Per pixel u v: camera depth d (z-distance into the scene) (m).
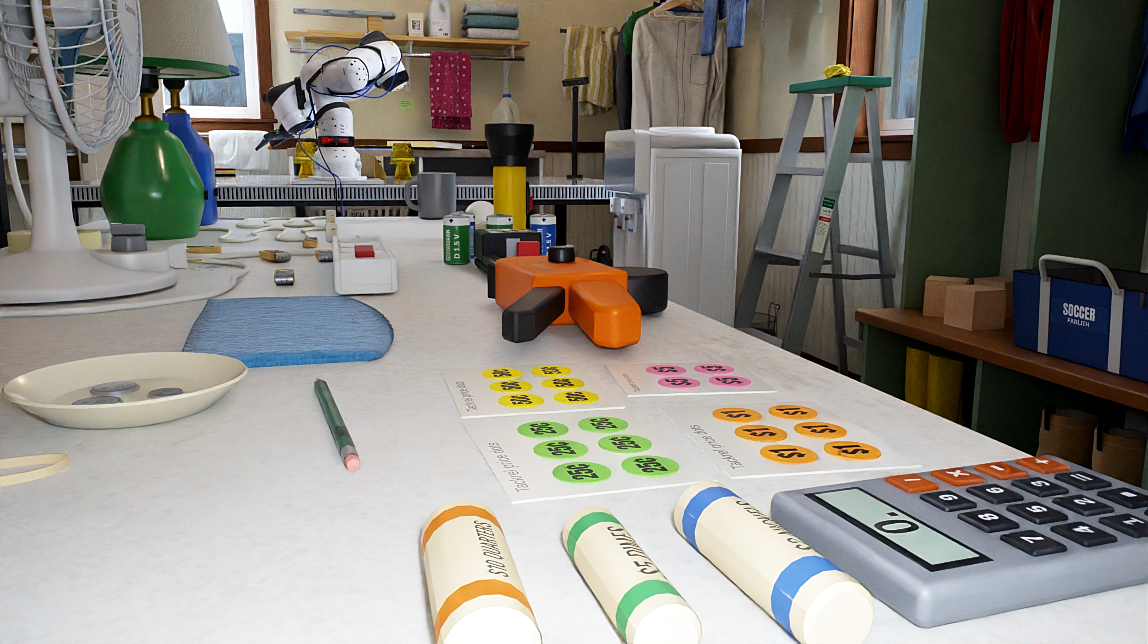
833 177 2.749
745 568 0.263
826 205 2.756
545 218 1.108
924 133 2.396
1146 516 0.302
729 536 0.276
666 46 4.080
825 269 3.480
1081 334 1.803
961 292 2.191
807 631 0.235
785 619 0.244
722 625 0.256
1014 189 2.468
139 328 0.682
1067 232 2.025
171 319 0.720
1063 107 1.964
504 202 1.205
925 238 2.454
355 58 2.831
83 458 0.392
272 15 4.522
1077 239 2.035
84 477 0.369
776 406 0.473
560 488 0.357
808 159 3.572
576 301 0.664
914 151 2.405
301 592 0.273
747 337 0.665
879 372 2.491
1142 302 1.655
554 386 0.511
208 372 0.507
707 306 2.725
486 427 0.436
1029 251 2.024
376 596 0.271
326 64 2.842
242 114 4.667
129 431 0.430
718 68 4.122
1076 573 0.268
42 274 0.803
